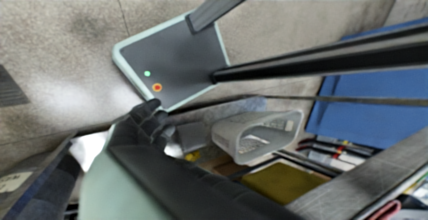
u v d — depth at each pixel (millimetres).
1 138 722
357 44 298
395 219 251
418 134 272
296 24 1067
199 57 646
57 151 542
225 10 428
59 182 635
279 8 957
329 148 1968
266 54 1092
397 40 246
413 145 245
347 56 300
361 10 1254
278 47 1103
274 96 953
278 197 783
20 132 740
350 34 1346
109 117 872
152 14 717
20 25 575
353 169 214
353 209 159
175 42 580
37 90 687
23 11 561
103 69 747
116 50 520
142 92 653
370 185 184
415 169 198
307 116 1749
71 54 673
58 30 621
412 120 1100
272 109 1430
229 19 869
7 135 725
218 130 875
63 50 656
